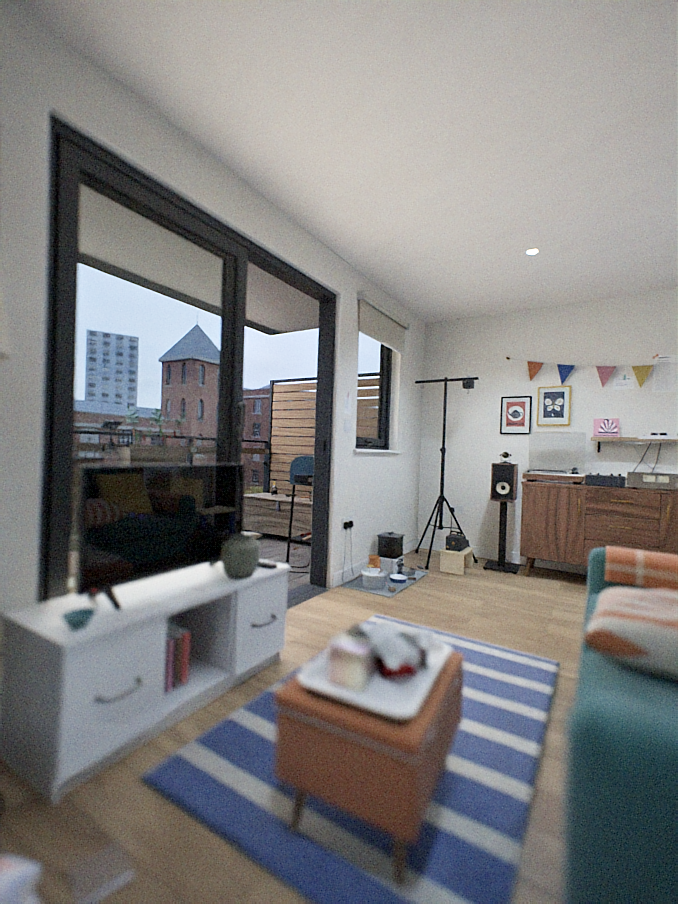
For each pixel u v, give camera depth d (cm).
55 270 155.4
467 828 115.2
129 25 145.1
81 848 107.4
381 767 97.6
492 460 416.6
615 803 65.5
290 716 109.5
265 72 160.1
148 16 141.8
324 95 169.1
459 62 153.5
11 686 134.4
